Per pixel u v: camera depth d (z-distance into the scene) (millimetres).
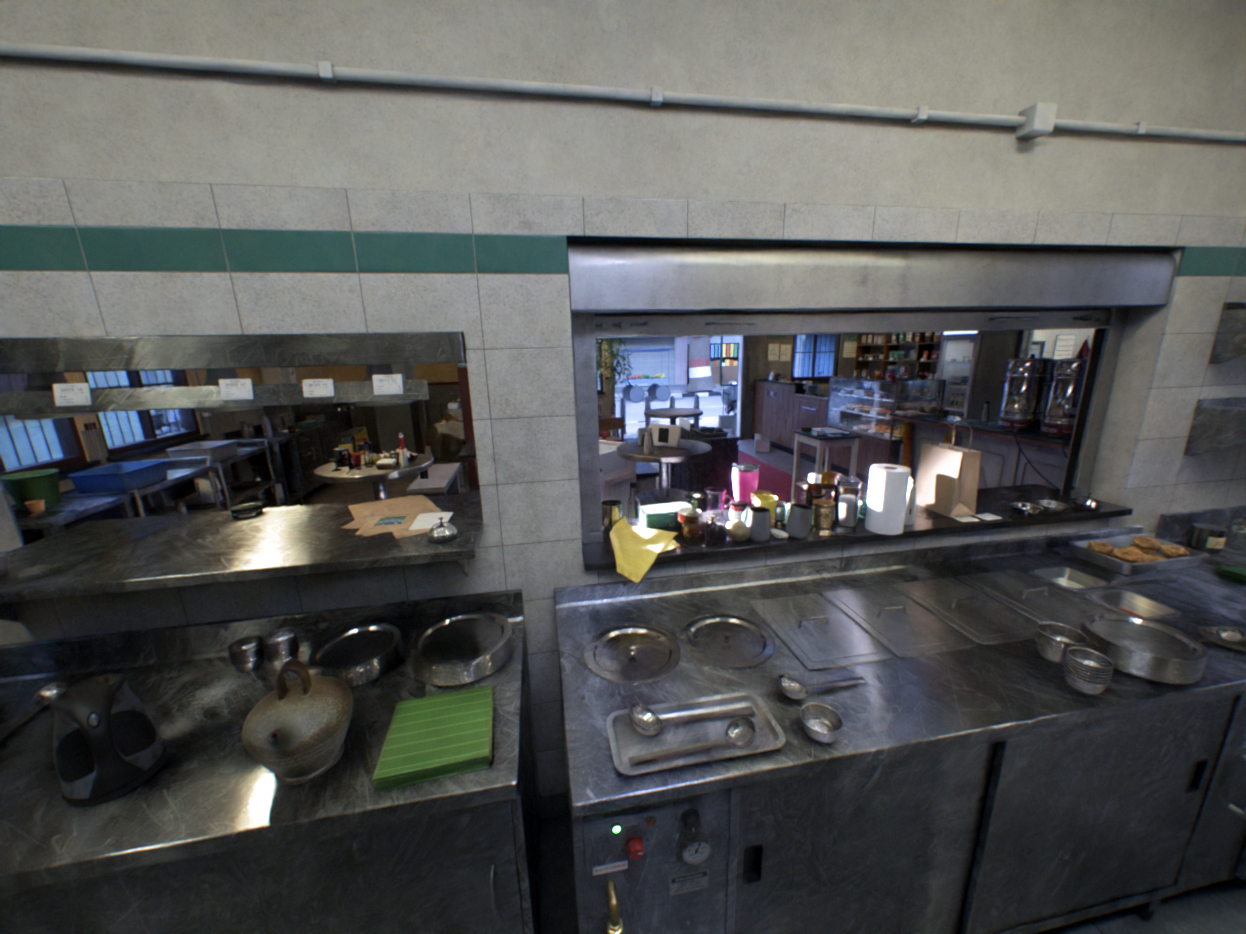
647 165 1333
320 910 978
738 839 1040
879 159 1447
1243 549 1922
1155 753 1203
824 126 1395
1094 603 1515
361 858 967
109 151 1116
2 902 875
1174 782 1247
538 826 1545
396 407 7488
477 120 1234
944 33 1395
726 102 1304
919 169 1476
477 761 994
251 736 914
